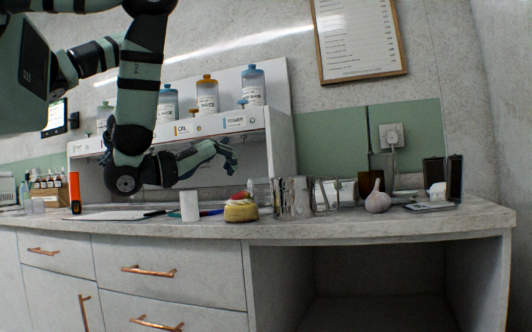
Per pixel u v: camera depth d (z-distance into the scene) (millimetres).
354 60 1152
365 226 567
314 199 694
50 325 965
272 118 1015
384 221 555
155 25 421
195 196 761
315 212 688
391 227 550
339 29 1170
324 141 1211
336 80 1173
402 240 560
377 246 1131
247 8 1330
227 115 1041
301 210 669
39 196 1502
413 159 1092
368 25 1129
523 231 770
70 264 896
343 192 885
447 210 576
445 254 1040
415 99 1091
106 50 749
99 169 1514
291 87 1261
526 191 748
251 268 672
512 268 843
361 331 878
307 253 1140
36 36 501
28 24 460
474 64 1007
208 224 697
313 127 1226
